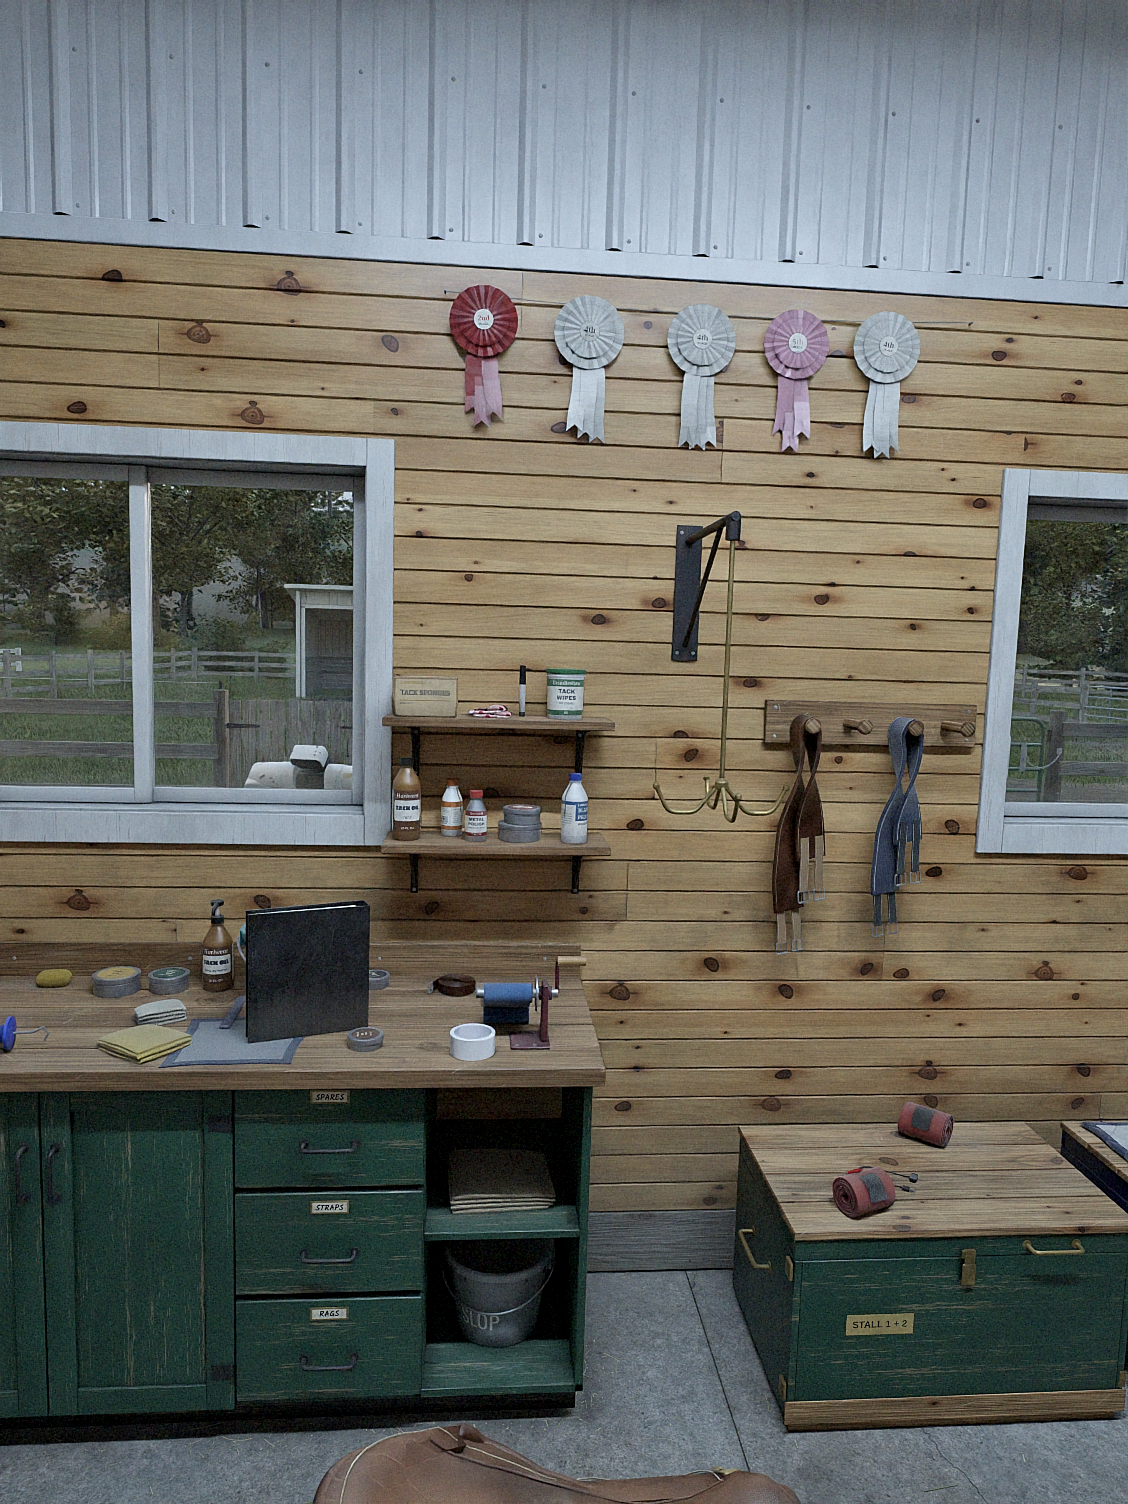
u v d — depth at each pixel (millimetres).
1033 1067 2884
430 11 2431
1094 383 2678
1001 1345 2293
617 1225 2827
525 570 2604
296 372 2501
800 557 2662
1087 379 2676
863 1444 2251
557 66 2470
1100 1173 2621
